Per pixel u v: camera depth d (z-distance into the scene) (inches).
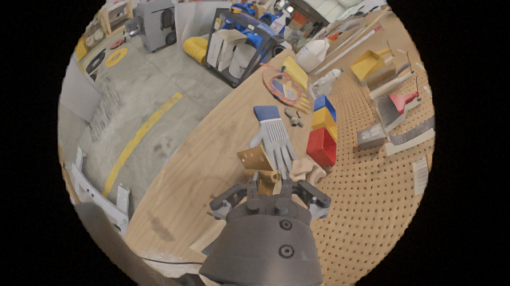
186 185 7.33
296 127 14.96
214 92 49.29
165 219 5.36
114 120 23.89
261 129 11.55
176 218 5.86
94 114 16.44
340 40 38.03
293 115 14.19
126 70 29.77
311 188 3.85
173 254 3.87
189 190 7.29
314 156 13.76
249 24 23.82
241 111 11.75
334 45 43.61
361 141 9.41
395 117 4.72
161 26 29.04
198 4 32.29
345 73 22.56
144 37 28.37
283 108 14.95
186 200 6.87
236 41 36.79
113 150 21.25
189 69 47.15
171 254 3.77
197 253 4.96
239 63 40.16
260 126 11.85
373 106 10.22
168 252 3.75
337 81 25.11
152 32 27.58
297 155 13.38
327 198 2.81
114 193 15.83
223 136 10.05
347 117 15.84
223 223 7.03
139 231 3.42
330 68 34.08
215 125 10.05
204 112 44.31
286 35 155.81
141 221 4.08
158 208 5.49
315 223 9.09
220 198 4.25
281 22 25.63
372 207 4.01
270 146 11.27
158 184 6.27
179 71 44.39
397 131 4.54
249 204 3.37
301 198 4.26
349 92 18.09
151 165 28.85
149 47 34.01
